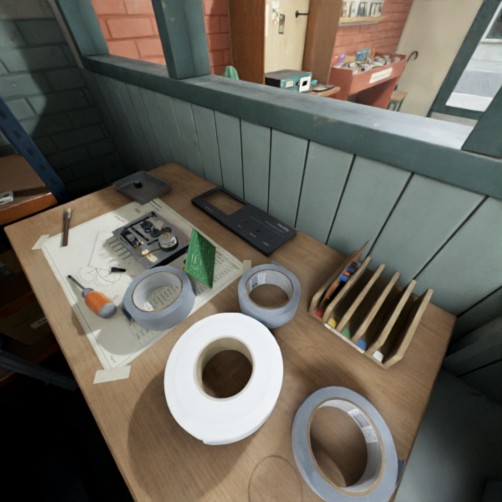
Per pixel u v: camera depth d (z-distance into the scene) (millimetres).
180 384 283
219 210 594
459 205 334
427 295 369
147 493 256
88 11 848
